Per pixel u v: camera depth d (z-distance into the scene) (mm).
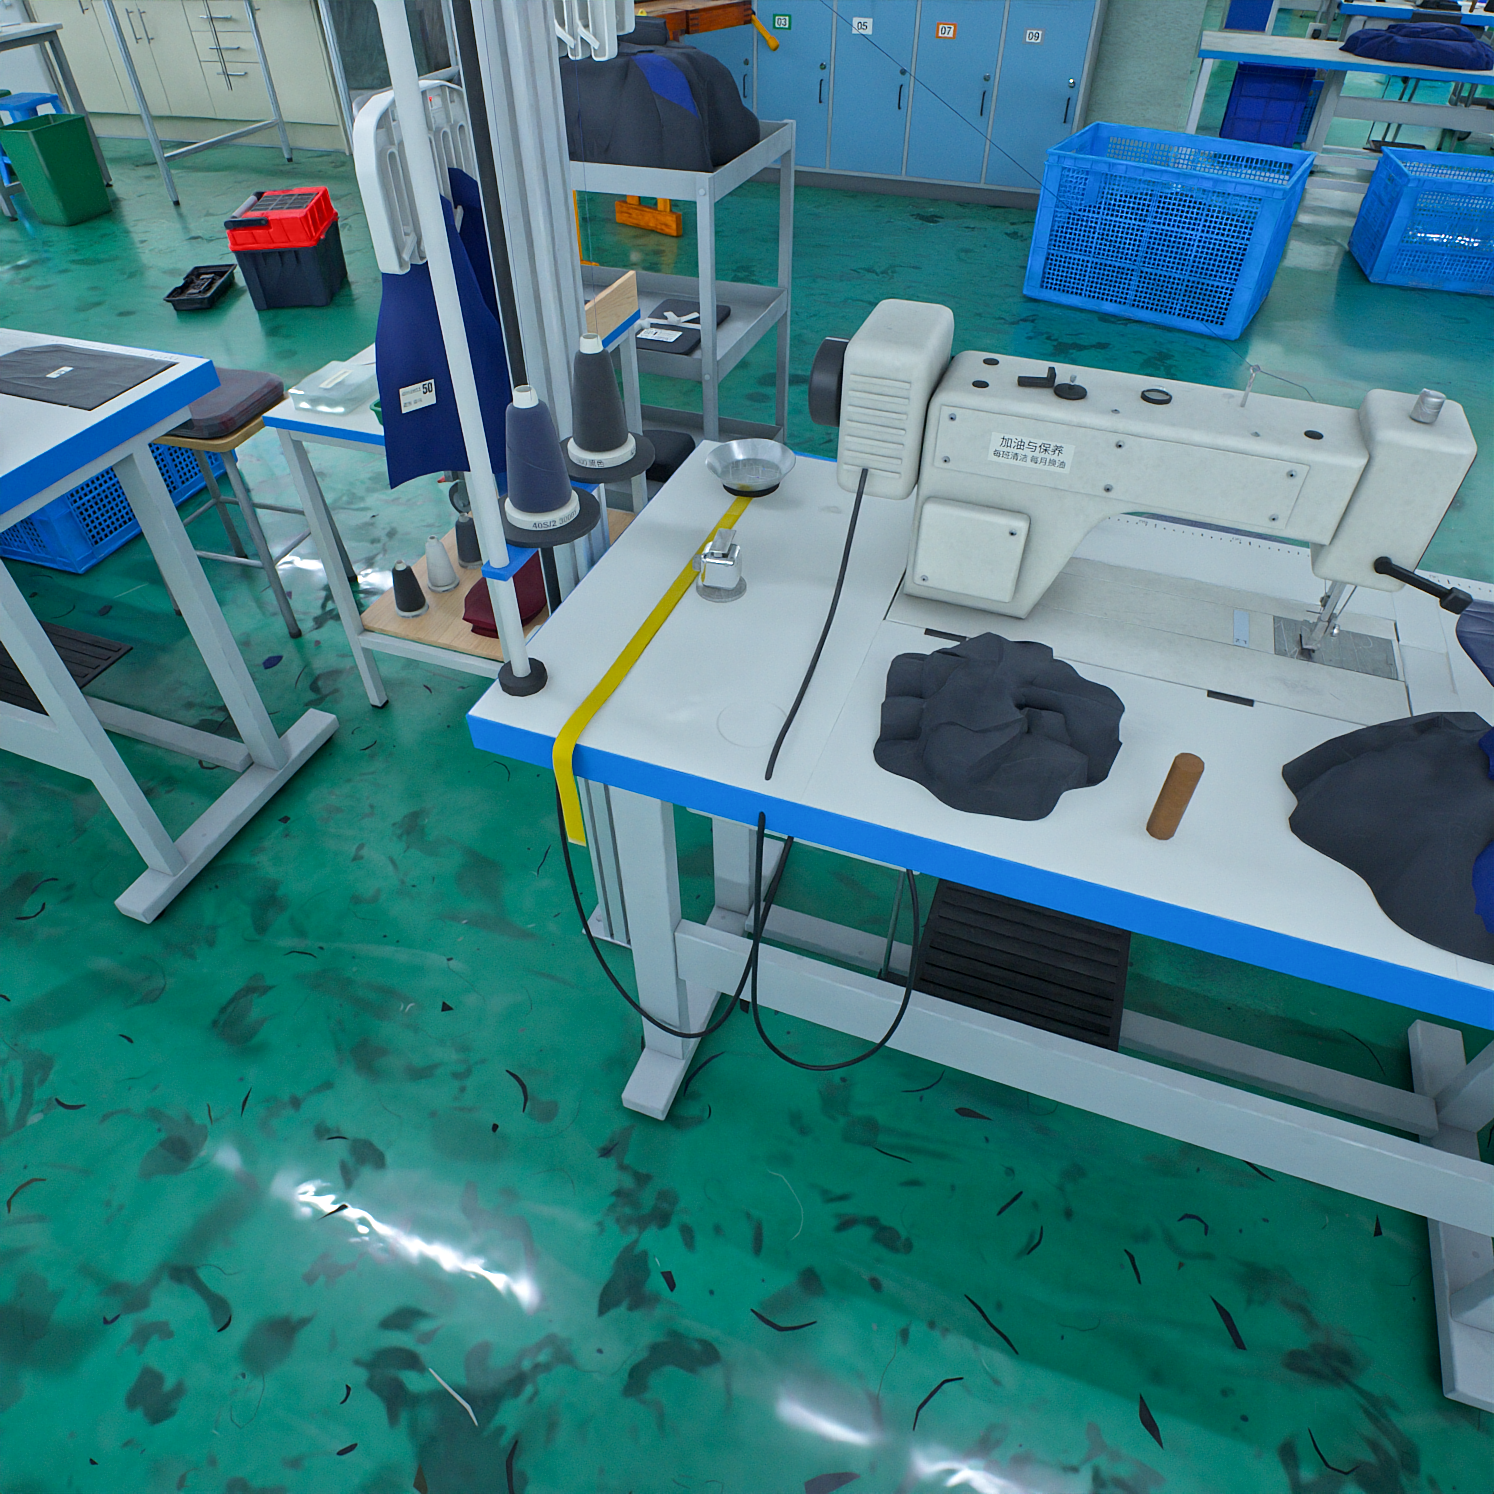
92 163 4556
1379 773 714
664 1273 1229
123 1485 1063
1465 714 760
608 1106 1394
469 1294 1214
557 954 1580
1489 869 644
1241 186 3098
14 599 1252
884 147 4563
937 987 1412
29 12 5514
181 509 2604
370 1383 1141
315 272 3583
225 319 3608
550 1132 1366
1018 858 738
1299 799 770
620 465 905
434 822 1786
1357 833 711
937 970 1433
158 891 1612
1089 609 965
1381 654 912
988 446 843
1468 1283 1158
